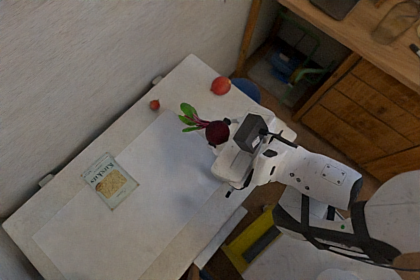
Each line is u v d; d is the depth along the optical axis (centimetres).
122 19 68.2
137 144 84.3
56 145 82.6
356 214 36.9
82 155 82.8
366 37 99.9
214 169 52.9
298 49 190.2
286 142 48.1
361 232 35.5
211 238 75.6
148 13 74.5
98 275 71.5
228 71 174.3
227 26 123.5
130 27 72.6
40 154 79.5
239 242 133.4
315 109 149.6
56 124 75.9
